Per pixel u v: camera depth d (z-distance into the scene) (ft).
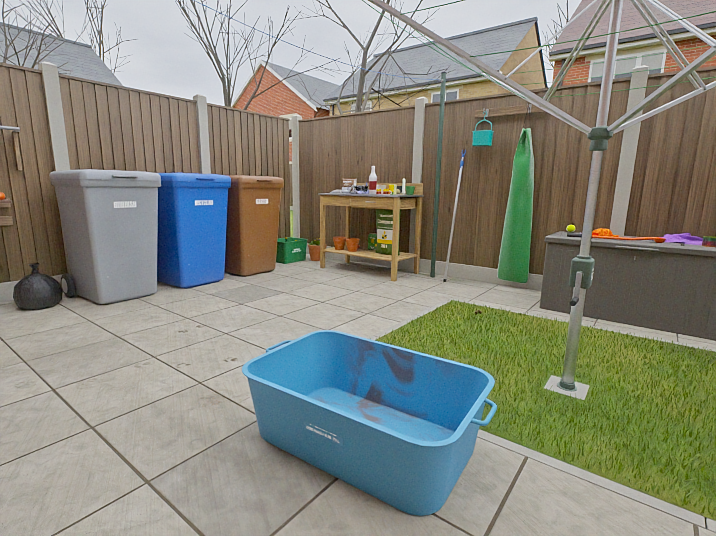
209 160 14.082
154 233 10.533
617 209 10.456
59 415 5.242
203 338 7.931
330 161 16.396
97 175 9.099
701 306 8.253
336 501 3.872
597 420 5.296
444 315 9.588
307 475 4.219
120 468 4.282
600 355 7.390
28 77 9.968
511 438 4.886
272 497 3.913
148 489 3.989
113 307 9.838
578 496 3.983
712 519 3.720
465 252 13.344
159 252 11.882
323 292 11.522
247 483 4.090
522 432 5.010
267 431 4.673
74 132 10.917
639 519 3.715
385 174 14.843
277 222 13.866
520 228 11.737
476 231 13.004
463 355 7.301
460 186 13.150
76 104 10.843
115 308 9.764
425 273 14.299
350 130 15.558
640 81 9.779
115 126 11.675
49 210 10.679
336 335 5.937
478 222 12.925
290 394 4.160
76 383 6.076
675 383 6.261
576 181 11.032
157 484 4.054
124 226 9.883
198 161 13.910
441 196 13.613
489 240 12.802
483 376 4.681
